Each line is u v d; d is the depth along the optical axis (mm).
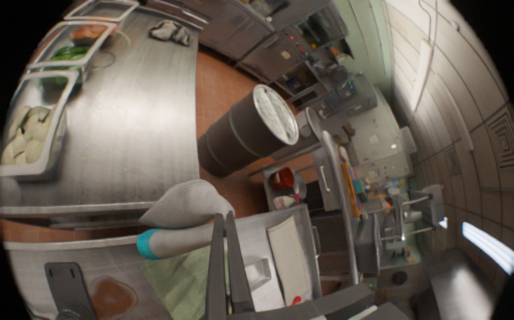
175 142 300
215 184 1369
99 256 149
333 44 2174
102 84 173
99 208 152
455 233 1517
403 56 1610
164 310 197
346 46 2182
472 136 697
